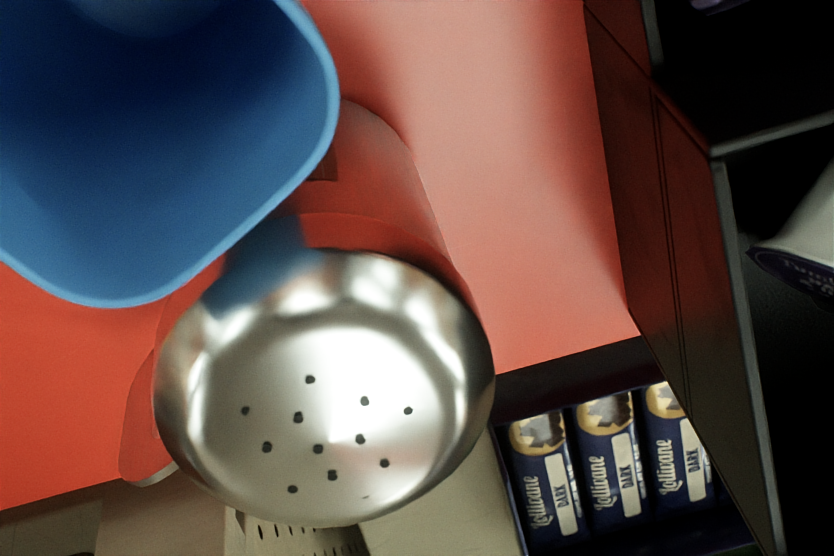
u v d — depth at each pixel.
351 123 0.248
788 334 0.249
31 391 0.309
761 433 0.207
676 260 0.232
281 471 0.203
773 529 0.216
